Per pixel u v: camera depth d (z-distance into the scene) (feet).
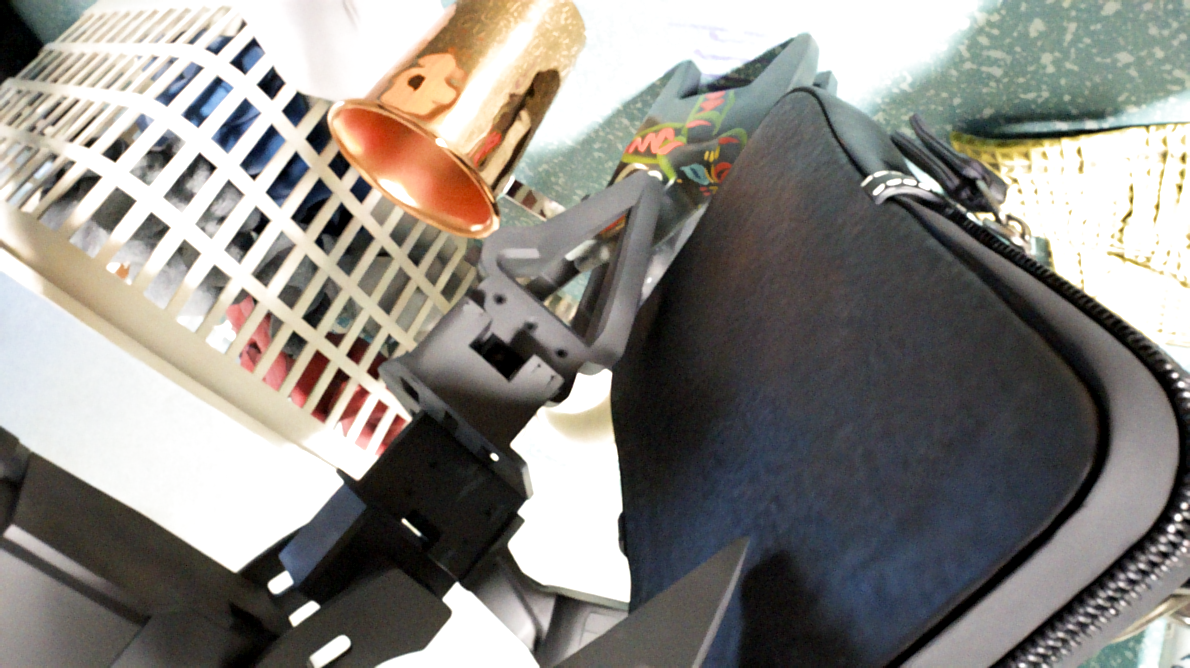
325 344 1.547
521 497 0.778
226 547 2.757
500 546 0.759
